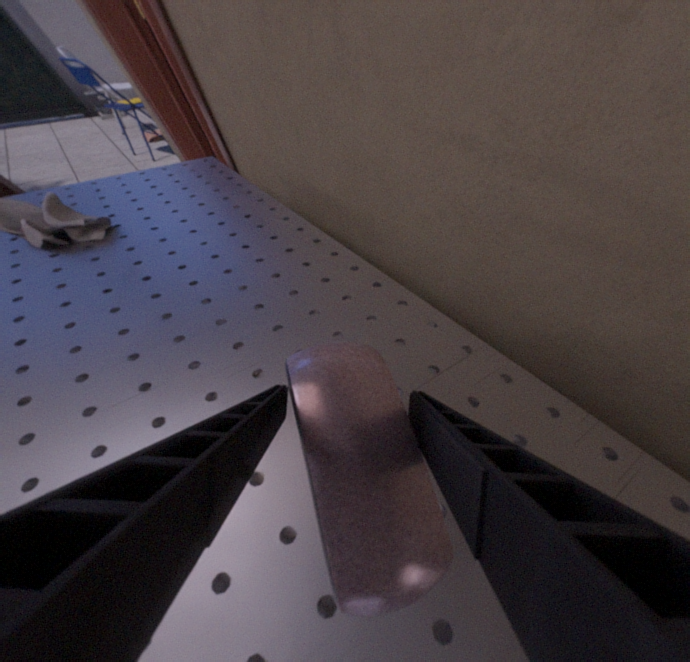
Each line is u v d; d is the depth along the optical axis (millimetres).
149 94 1121
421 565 62
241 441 54
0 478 200
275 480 197
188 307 311
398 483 68
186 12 479
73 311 309
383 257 522
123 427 223
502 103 215
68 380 252
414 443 74
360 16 254
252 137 615
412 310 304
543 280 291
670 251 197
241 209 459
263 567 166
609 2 148
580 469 199
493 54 199
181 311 307
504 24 184
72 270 357
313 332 285
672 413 279
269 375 253
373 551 61
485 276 352
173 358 266
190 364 264
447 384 245
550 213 241
